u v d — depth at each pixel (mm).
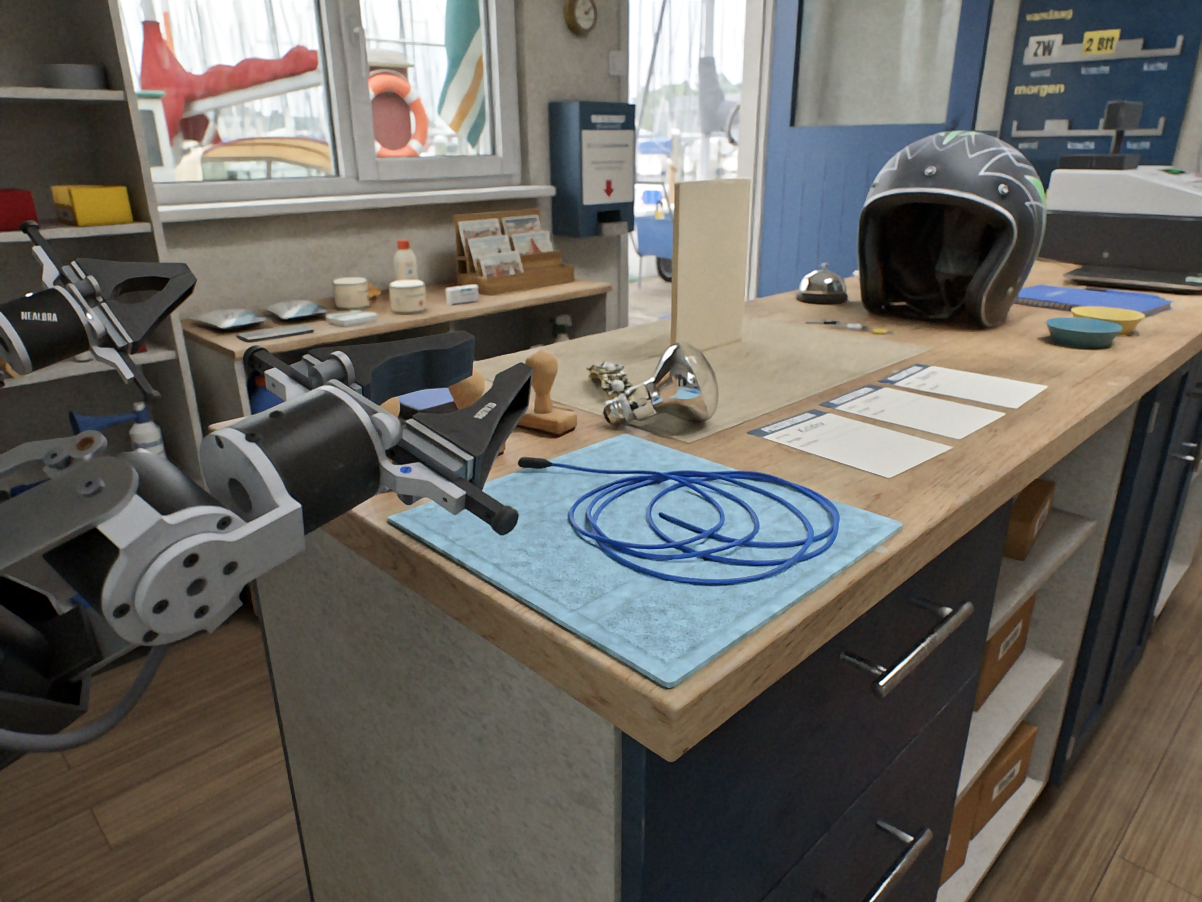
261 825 1491
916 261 1294
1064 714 1406
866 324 1193
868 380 917
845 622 511
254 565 314
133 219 1810
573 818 503
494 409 392
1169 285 1390
